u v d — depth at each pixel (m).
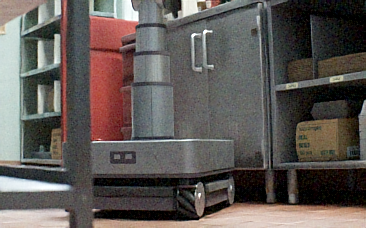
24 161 5.756
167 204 2.208
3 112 5.859
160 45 2.601
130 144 2.276
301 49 2.833
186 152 2.216
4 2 1.046
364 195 2.800
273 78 2.719
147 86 2.540
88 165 0.875
